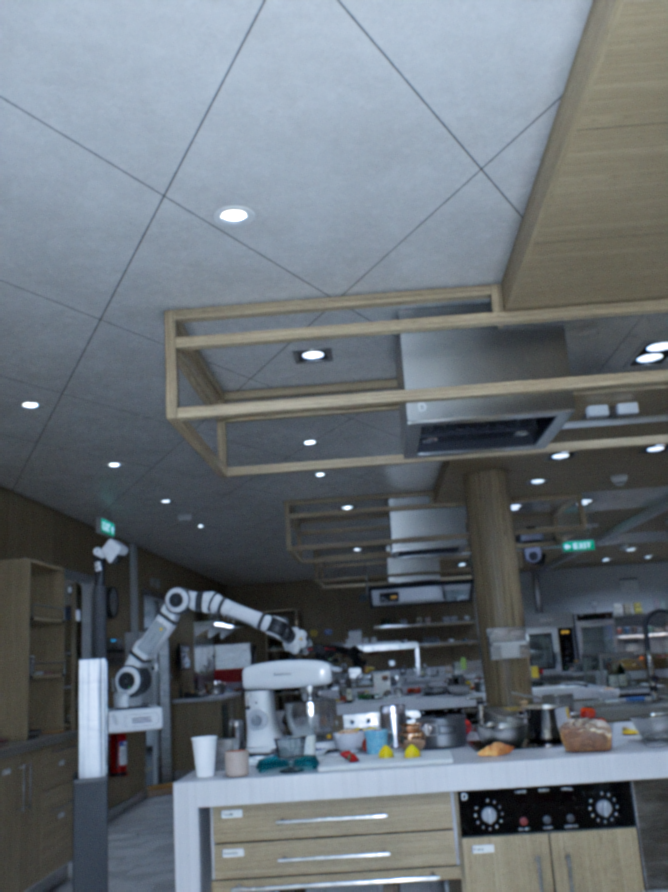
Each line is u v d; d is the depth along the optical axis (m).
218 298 3.212
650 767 2.822
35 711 5.965
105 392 4.200
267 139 2.256
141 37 1.861
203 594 3.431
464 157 2.400
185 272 2.983
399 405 3.935
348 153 2.343
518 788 2.854
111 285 3.044
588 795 2.840
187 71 1.977
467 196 2.608
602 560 13.775
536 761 2.843
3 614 5.505
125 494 6.650
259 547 10.242
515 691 5.723
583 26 1.920
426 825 2.842
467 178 2.508
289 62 1.971
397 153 2.359
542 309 3.216
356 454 5.851
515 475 6.361
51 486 6.193
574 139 2.151
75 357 3.710
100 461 5.561
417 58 1.987
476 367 3.365
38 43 1.858
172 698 10.540
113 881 5.584
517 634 5.789
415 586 10.103
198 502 7.176
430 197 2.600
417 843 2.831
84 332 3.446
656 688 5.290
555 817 2.829
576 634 13.839
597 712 4.858
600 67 1.886
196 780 2.909
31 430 4.759
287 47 1.922
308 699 3.633
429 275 3.139
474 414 3.322
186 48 1.904
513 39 1.946
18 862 4.843
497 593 5.873
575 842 2.810
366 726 6.914
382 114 2.184
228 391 4.314
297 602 14.827
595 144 2.179
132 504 7.067
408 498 7.535
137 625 9.066
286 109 2.138
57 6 1.759
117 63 1.936
